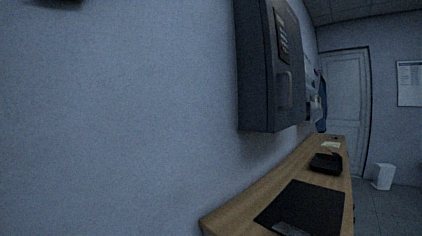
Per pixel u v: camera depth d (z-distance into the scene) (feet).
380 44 4.356
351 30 5.288
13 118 0.385
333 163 2.138
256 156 1.890
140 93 0.855
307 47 4.468
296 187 1.624
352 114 6.136
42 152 0.485
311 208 1.183
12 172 0.370
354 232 2.758
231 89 1.453
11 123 0.378
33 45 0.418
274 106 1.189
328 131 7.221
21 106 0.411
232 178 1.550
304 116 2.078
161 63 0.936
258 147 1.910
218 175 1.388
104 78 0.699
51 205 0.490
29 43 0.402
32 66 0.431
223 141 1.408
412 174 3.504
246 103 1.402
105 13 0.643
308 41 4.737
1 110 0.342
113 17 0.680
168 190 1.015
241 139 1.616
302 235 0.846
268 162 2.192
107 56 0.695
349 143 6.303
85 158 0.642
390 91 4.340
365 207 3.555
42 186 0.471
